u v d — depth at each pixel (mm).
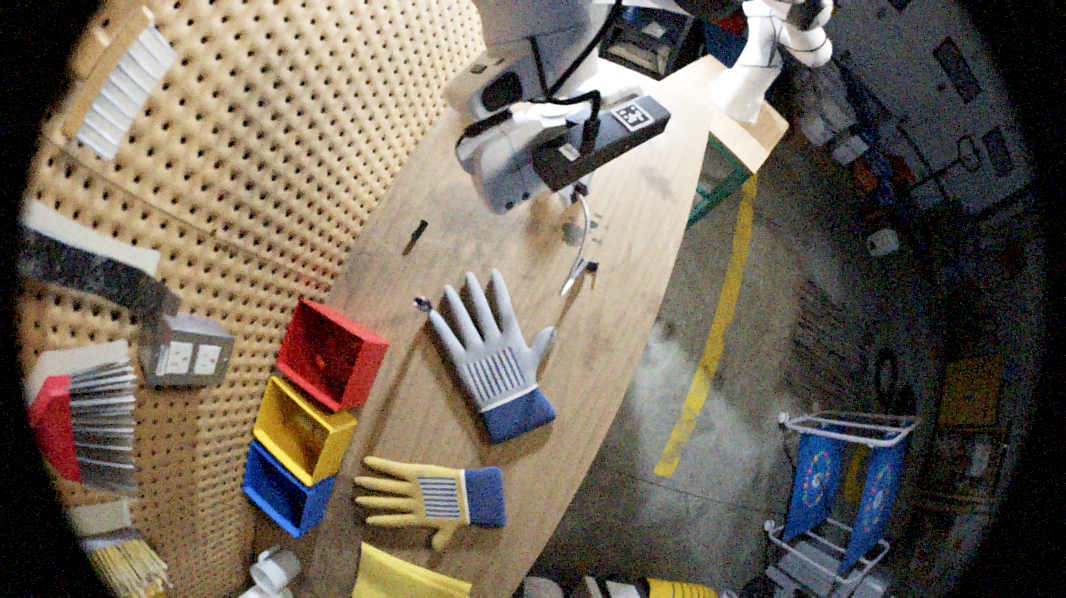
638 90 250
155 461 138
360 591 314
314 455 377
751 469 1150
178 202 151
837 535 990
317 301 428
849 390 1219
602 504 1132
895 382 1201
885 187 1246
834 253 1402
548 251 457
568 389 416
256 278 289
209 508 225
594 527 1107
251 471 313
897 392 1197
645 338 432
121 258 99
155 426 148
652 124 210
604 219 469
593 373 421
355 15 230
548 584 870
